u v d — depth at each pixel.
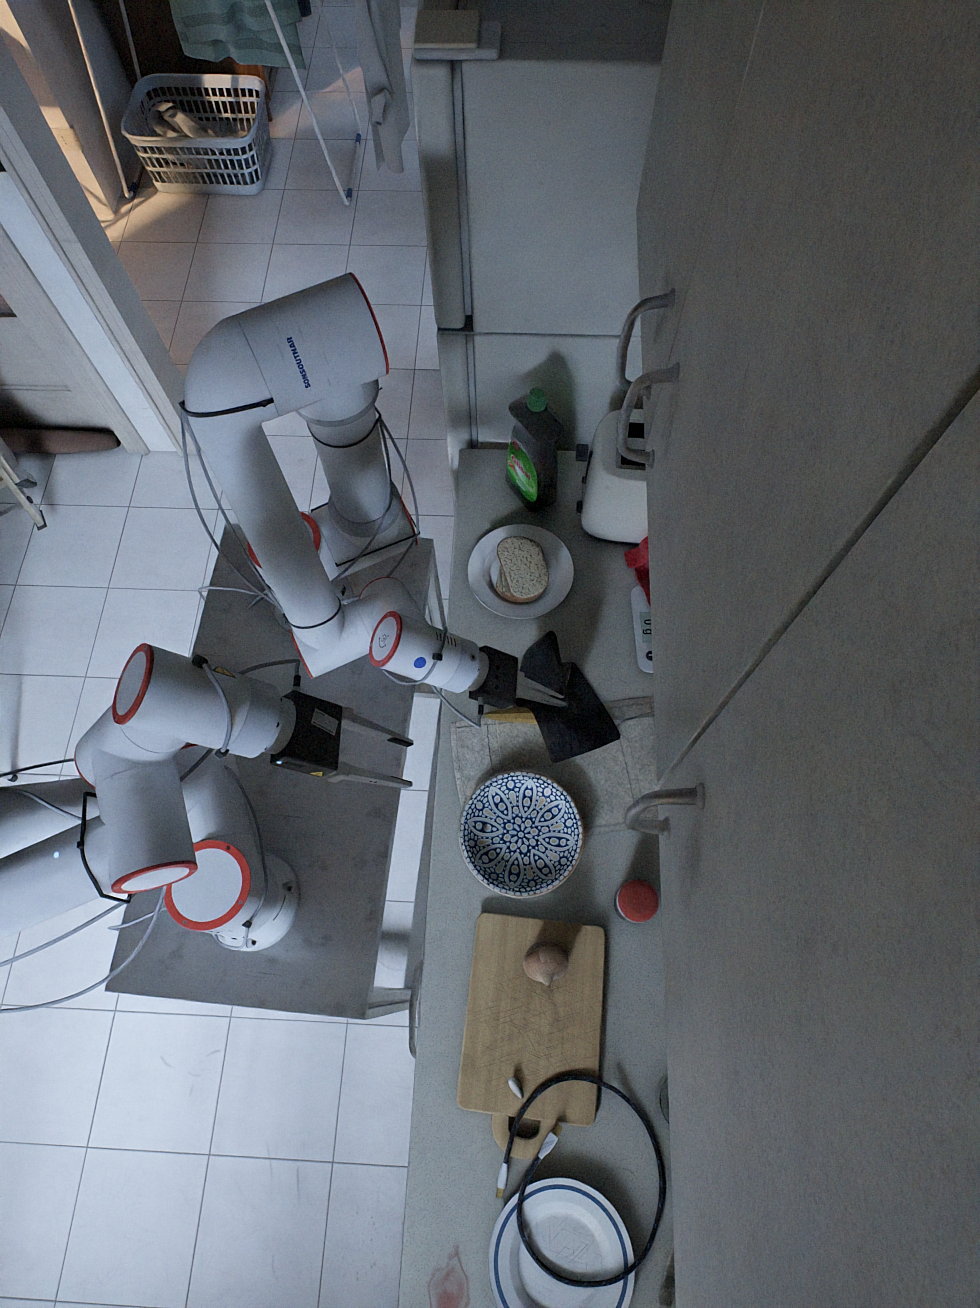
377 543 1.248
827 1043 0.345
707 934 0.554
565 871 1.211
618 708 1.340
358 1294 1.780
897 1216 0.280
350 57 3.456
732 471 0.532
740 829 0.485
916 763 0.278
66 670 2.377
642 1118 1.106
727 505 0.541
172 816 0.762
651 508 0.851
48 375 2.484
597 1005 1.154
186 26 2.624
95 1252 1.822
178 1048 1.979
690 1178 0.578
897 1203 0.280
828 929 0.348
